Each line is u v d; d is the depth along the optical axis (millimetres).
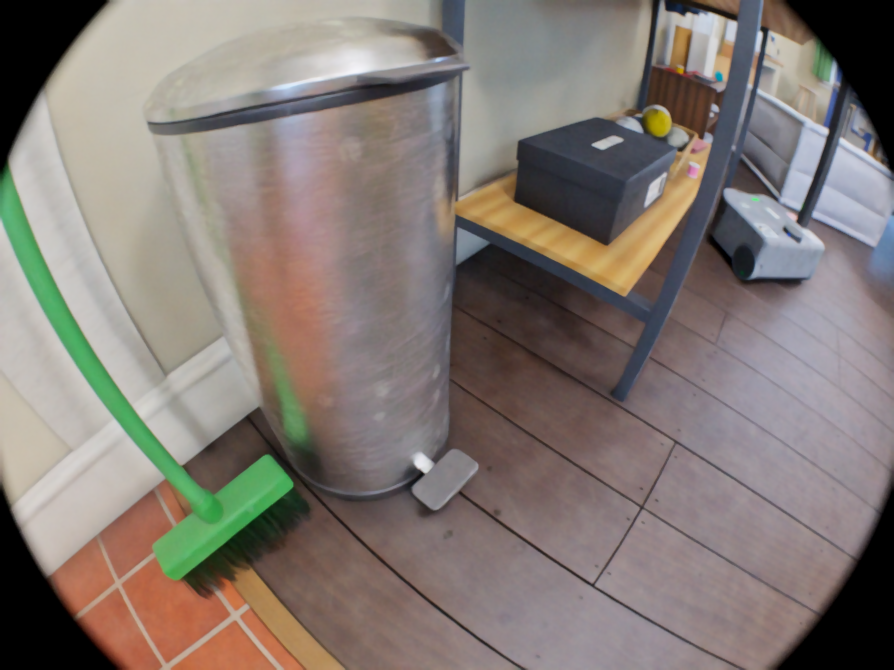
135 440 309
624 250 631
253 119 194
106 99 267
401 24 248
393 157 252
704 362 747
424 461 560
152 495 519
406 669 386
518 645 411
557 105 960
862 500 469
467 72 665
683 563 470
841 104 614
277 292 286
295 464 547
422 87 232
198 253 281
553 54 826
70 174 274
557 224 676
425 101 244
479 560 499
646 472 585
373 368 369
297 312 301
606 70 1072
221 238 255
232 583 444
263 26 361
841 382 694
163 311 458
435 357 438
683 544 492
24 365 295
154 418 491
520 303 856
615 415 664
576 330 805
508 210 702
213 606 414
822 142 1130
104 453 429
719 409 664
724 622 389
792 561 430
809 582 393
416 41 223
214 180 222
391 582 473
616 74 1140
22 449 313
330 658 387
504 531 529
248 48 198
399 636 419
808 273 926
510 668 388
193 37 305
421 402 459
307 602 442
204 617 399
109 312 384
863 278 1061
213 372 554
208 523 403
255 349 340
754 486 544
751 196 1019
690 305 872
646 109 895
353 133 224
